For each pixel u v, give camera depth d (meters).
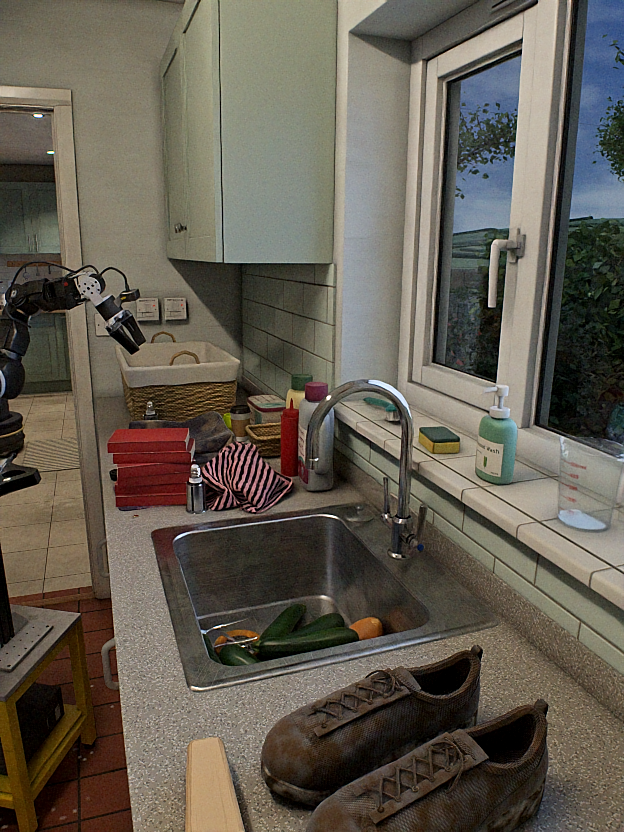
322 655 0.900
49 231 6.324
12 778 1.479
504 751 0.678
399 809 0.557
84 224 2.297
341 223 1.536
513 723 0.668
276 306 2.097
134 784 0.672
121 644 0.921
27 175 6.388
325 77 1.479
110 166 2.276
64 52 2.126
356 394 1.656
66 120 2.171
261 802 0.653
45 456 4.520
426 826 0.549
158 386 1.979
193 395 2.030
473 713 0.736
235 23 1.379
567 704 0.802
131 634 0.946
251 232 1.516
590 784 0.674
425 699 0.692
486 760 0.595
